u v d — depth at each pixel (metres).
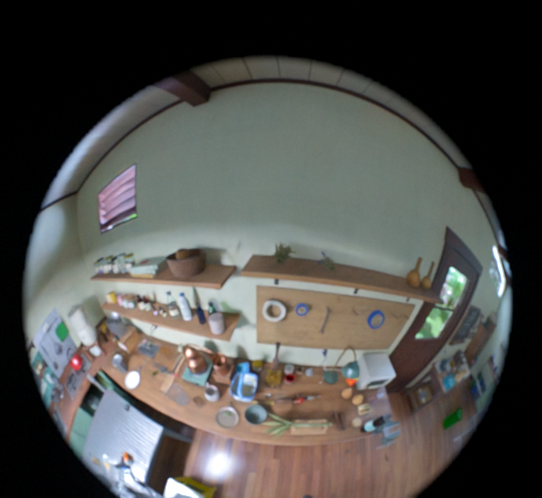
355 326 0.822
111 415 0.541
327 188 0.477
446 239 0.387
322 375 1.025
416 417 0.986
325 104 0.201
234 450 1.065
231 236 0.648
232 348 1.102
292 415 0.778
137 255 0.745
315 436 0.644
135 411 0.699
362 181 0.421
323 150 0.377
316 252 0.643
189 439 1.010
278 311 0.826
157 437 0.601
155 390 0.795
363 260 0.622
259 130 0.350
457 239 0.339
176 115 0.231
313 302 0.767
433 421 0.734
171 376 0.914
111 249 0.728
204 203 0.565
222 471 0.819
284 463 0.952
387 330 0.811
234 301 0.851
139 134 0.242
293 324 0.865
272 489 0.666
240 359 1.139
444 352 0.896
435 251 0.473
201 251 0.659
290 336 0.923
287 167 0.450
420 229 0.449
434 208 0.343
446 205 0.282
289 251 0.583
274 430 0.651
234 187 0.519
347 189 0.460
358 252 0.607
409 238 0.498
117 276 0.644
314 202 0.521
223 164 0.456
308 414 0.777
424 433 0.672
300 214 0.560
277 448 1.113
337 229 0.569
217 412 0.756
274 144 0.391
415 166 0.258
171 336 1.160
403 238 0.509
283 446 1.132
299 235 0.612
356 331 0.843
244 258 0.703
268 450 1.092
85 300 0.916
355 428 0.641
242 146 0.403
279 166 0.451
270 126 0.333
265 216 0.583
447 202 0.266
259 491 0.640
